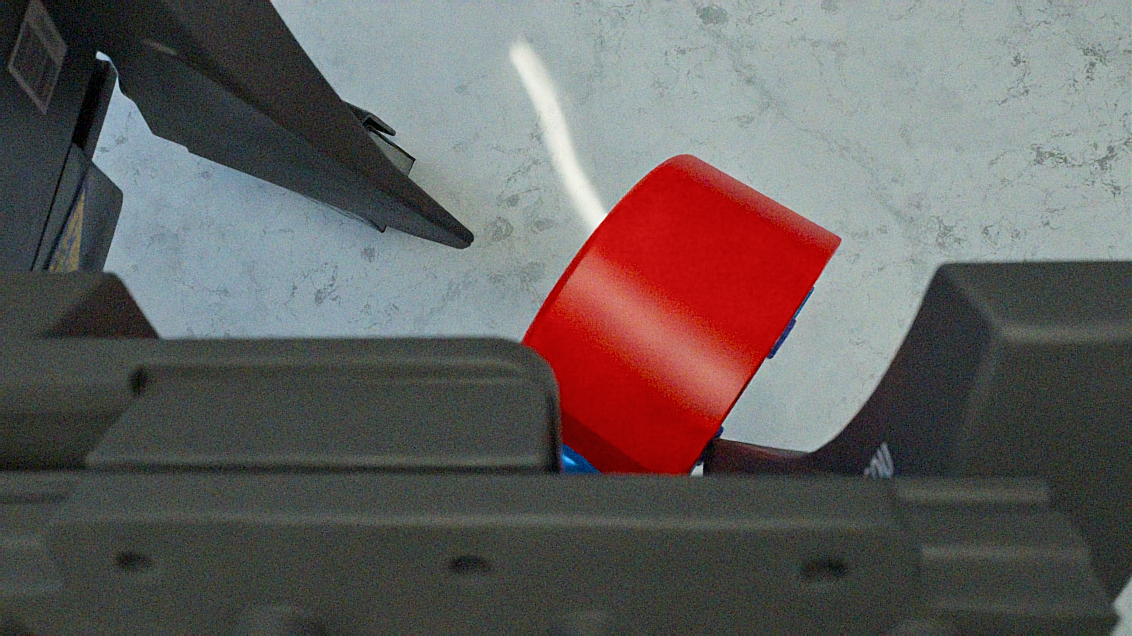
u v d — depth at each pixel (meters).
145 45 0.112
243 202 0.441
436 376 0.052
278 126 0.133
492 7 0.424
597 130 0.421
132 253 0.448
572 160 0.422
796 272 0.165
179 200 0.445
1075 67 0.396
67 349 0.054
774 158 0.412
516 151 0.425
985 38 0.400
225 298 0.444
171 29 0.105
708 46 0.414
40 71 0.103
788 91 0.410
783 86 0.410
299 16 0.435
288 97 0.131
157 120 0.159
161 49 0.112
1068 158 0.398
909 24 0.404
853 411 0.412
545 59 0.422
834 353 0.412
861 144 0.407
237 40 0.117
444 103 0.428
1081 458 0.060
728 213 0.174
